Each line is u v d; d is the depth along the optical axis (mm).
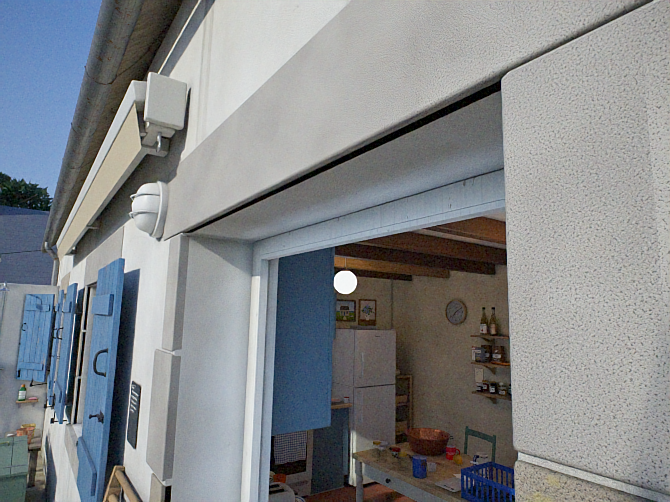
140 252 1756
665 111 303
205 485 1254
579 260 339
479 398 4866
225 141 1038
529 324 367
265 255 1336
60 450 3624
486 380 4753
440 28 489
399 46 545
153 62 1946
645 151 310
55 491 3619
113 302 1673
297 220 1089
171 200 1405
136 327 1673
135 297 1746
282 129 793
